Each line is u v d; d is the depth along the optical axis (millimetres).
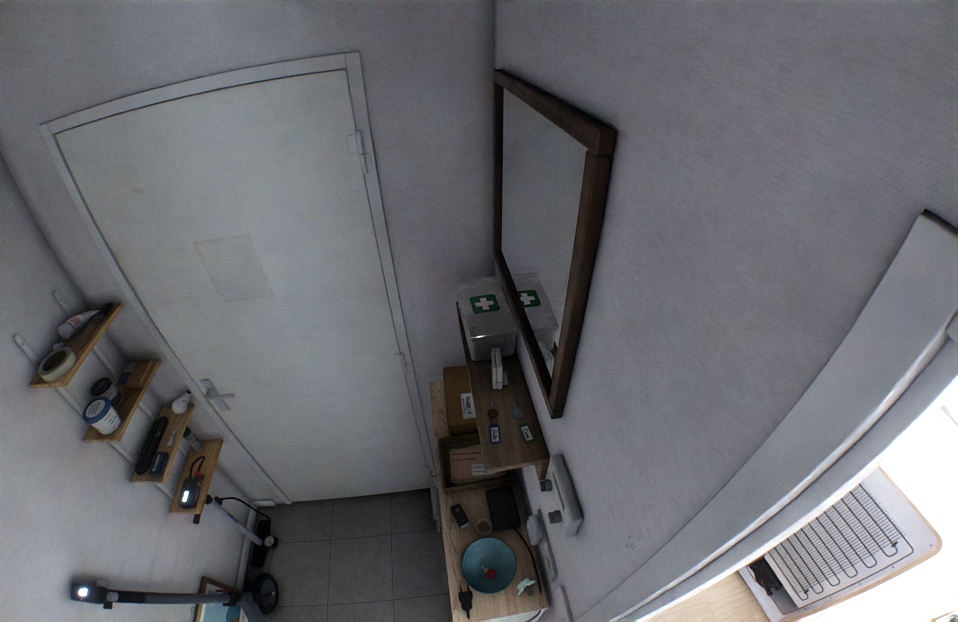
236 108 791
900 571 794
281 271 1078
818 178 156
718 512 241
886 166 120
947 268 96
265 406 1428
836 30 126
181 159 829
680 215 275
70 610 665
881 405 128
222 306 1114
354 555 1755
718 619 1420
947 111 89
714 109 220
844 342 145
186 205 902
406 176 971
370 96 836
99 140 745
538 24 513
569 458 620
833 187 148
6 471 615
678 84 249
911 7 90
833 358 152
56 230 842
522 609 823
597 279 443
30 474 687
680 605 1501
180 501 1217
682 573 285
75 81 647
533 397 846
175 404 1262
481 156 970
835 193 147
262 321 1175
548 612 894
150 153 800
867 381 133
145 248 946
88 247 899
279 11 688
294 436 1575
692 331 276
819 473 170
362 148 891
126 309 1050
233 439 1522
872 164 126
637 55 292
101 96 687
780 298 190
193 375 1269
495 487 1087
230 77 741
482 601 841
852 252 143
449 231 1091
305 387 1393
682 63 240
